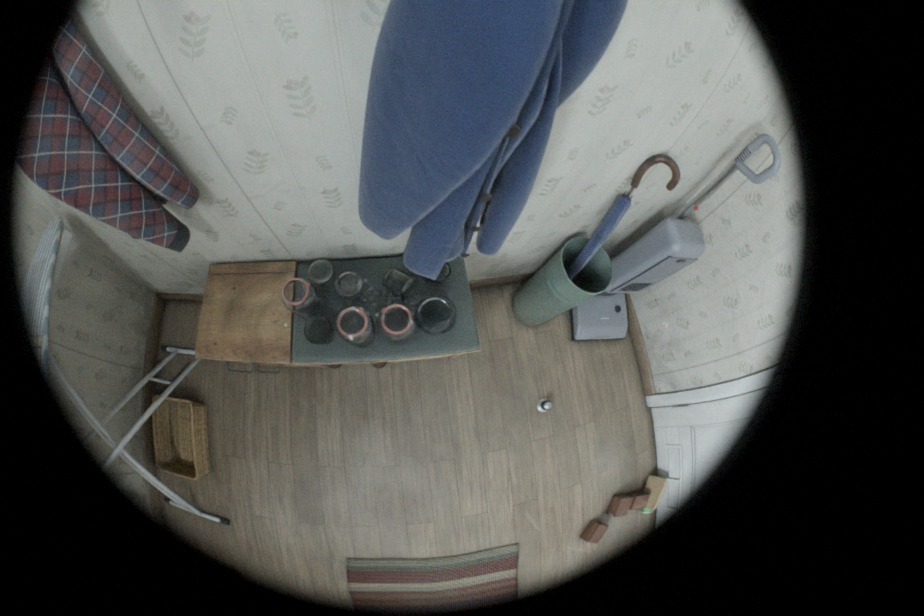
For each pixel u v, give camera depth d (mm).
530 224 823
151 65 288
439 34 202
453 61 208
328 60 353
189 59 302
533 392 1015
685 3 243
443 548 654
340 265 842
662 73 371
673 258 702
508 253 1000
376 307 776
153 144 354
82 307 636
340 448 893
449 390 1031
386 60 266
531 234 884
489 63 190
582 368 1056
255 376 1023
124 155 314
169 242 460
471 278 1196
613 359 1065
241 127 425
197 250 773
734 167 487
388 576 561
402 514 748
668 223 712
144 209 389
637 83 397
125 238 668
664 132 504
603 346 1103
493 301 1236
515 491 787
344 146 496
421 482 827
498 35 172
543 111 291
